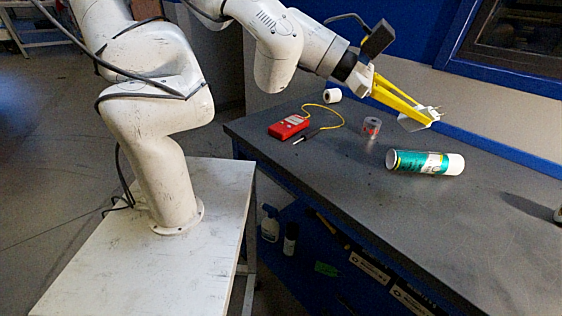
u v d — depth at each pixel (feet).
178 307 1.335
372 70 1.501
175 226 1.704
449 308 1.537
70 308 1.306
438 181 2.142
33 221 4.973
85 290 1.382
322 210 2.128
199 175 2.207
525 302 1.345
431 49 2.614
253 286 3.484
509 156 2.445
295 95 4.449
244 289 4.098
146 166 1.342
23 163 6.385
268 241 4.115
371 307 3.358
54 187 5.754
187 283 1.439
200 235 1.706
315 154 2.382
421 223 1.756
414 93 2.917
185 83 1.275
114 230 1.705
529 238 1.695
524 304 1.337
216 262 1.552
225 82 8.781
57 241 4.641
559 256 1.591
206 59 7.866
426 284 1.511
